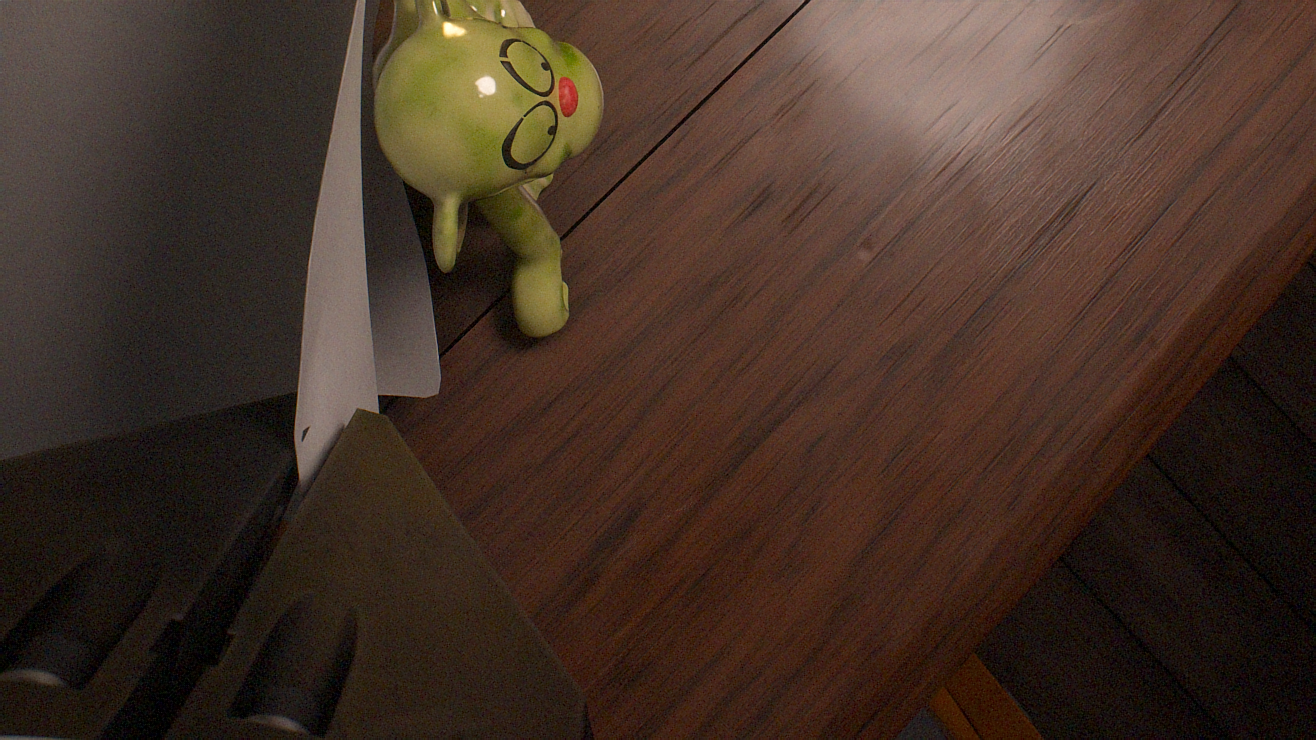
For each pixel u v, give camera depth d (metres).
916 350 0.263
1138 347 0.267
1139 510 1.213
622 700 0.242
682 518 0.252
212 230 0.233
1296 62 0.285
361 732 0.080
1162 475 1.223
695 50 0.276
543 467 0.252
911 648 0.249
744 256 0.266
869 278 0.266
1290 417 1.246
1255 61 0.285
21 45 0.228
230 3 0.222
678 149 0.270
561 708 0.090
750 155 0.271
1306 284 1.282
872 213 0.270
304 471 0.124
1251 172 0.278
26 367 0.231
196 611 0.091
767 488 0.254
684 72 0.274
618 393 0.257
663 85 0.273
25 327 0.230
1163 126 0.279
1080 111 0.279
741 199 0.268
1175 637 1.185
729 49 0.277
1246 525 1.216
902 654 0.248
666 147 0.270
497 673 0.092
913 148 0.274
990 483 0.258
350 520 0.110
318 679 0.088
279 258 0.228
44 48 0.228
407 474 0.123
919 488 0.257
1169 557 1.204
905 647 0.249
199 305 0.236
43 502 0.095
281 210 0.226
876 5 0.282
